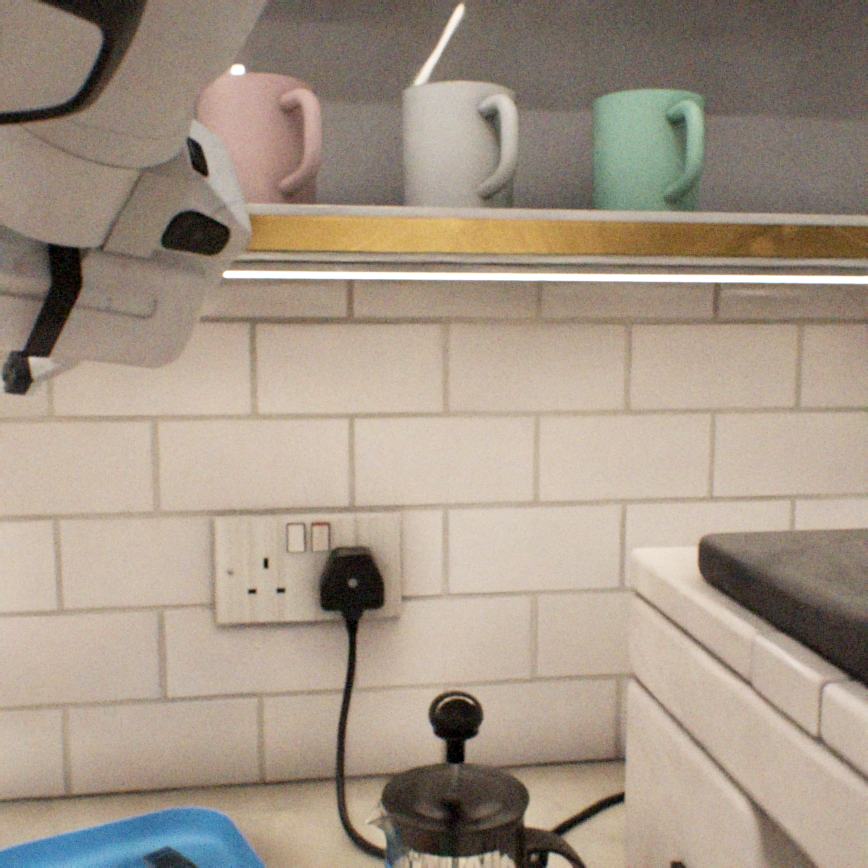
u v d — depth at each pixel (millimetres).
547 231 586
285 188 621
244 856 692
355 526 804
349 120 787
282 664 818
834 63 841
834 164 852
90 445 774
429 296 799
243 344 782
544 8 799
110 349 510
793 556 453
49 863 693
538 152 813
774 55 833
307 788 822
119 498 782
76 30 306
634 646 568
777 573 428
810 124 845
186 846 727
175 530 792
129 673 800
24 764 796
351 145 789
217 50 361
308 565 802
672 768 514
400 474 814
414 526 821
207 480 791
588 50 809
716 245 603
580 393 829
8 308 464
